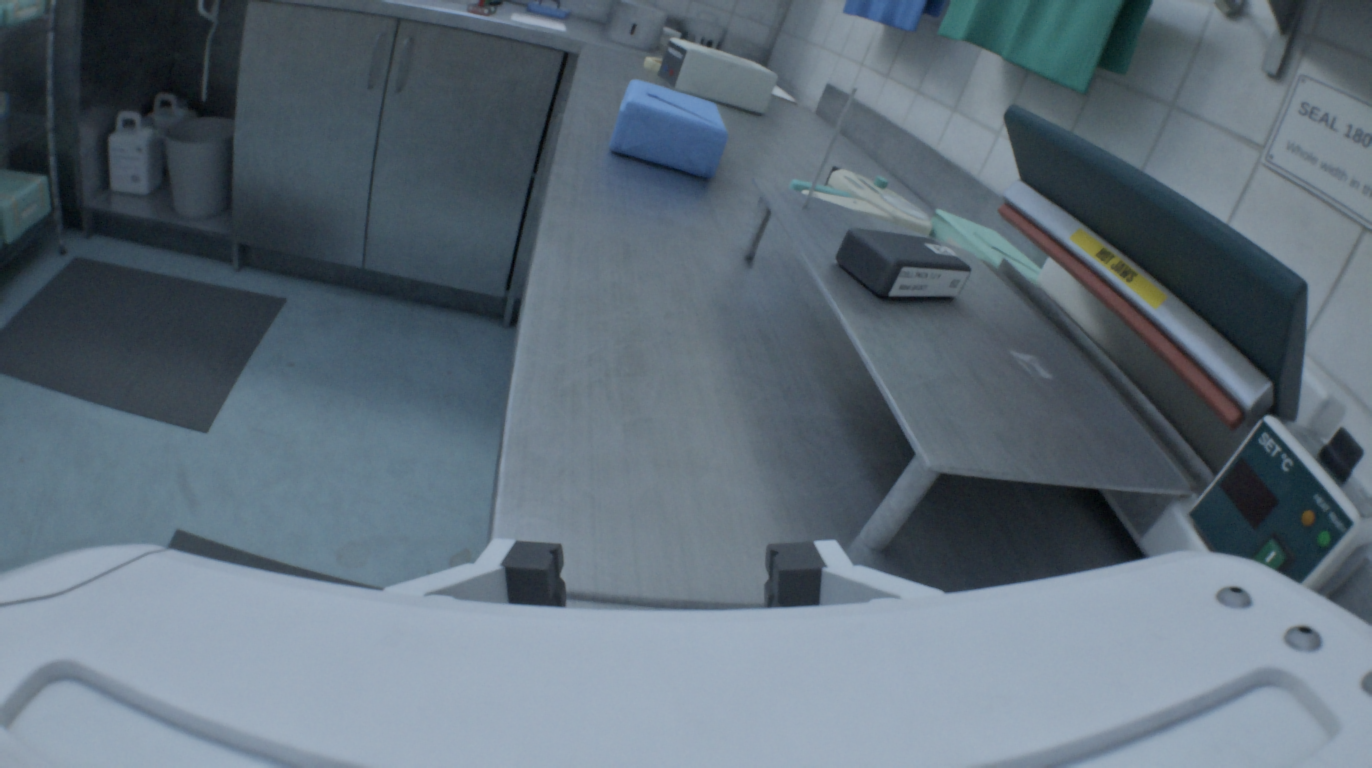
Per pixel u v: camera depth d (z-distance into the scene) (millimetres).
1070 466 271
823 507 286
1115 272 391
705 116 657
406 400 1465
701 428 305
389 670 56
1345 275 355
